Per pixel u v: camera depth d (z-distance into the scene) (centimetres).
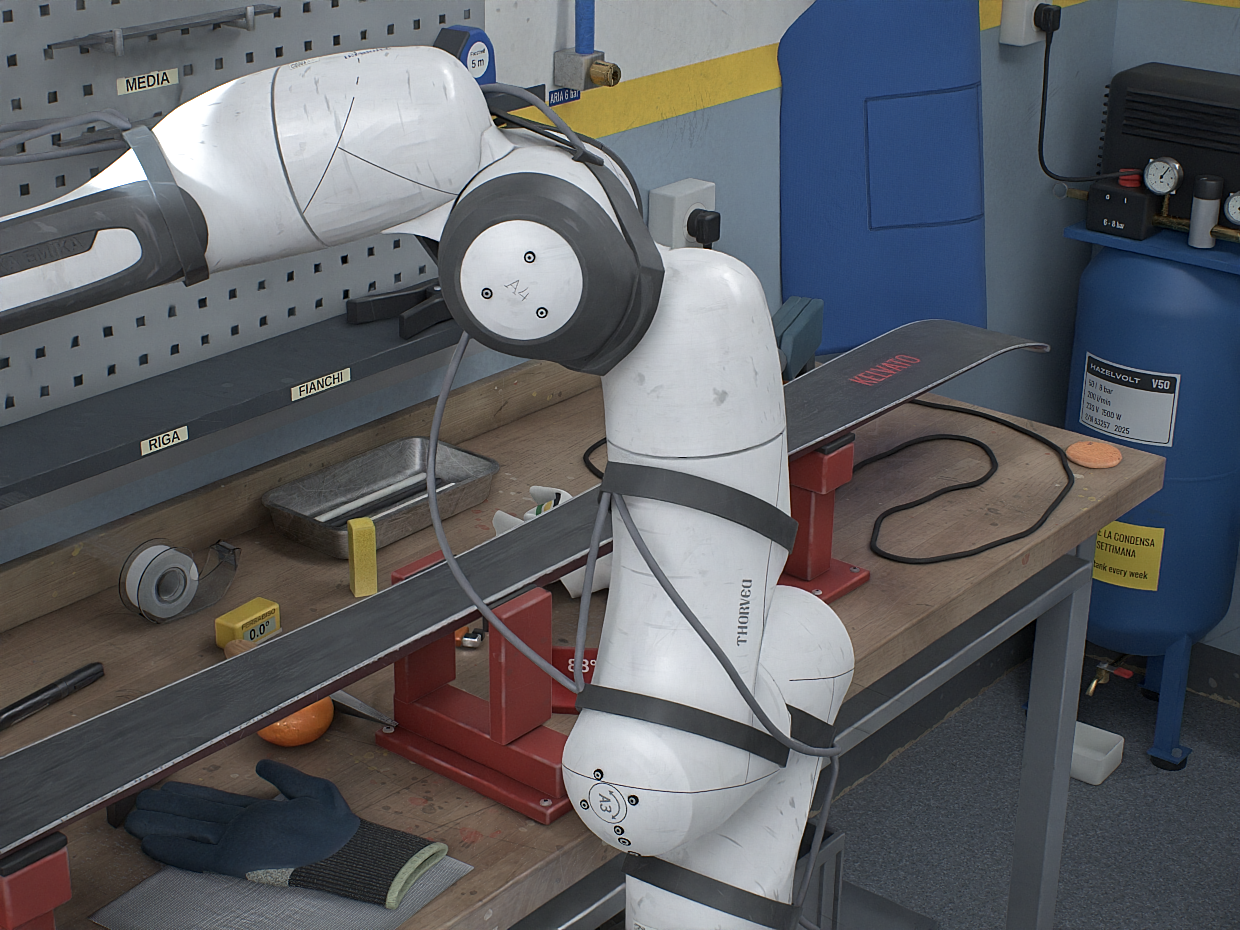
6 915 132.3
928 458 236.6
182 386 198.1
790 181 279.6
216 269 121.7
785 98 274.0
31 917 133.7
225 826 161.0
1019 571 214.8
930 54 277.8
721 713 124.7
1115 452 236.5
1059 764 249.7
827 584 203.5
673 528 124.1
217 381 199.5
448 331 212.2
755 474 123.9
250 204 119.5
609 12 242.6
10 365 187.4
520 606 164.5
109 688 184.8
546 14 234.1
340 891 154.6
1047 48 315.3
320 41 206.5
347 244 216.6
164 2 190.4
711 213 257.1
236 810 163.1
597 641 194.3
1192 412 323.8
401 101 118.2
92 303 118.8
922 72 278.5
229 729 145.3
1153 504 330.3
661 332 120.7
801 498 201.2
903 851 324.3
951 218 284.9
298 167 118.8
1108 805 337.5
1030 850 255.0
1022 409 354.7
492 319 115.5
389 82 118.6
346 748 175.8
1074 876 318.7
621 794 123.1
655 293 118.5
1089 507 224.8
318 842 159.0
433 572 169.2
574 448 237.8
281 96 119.4
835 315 288.6
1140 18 341.9
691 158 262.4
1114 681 376.1
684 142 260.4
